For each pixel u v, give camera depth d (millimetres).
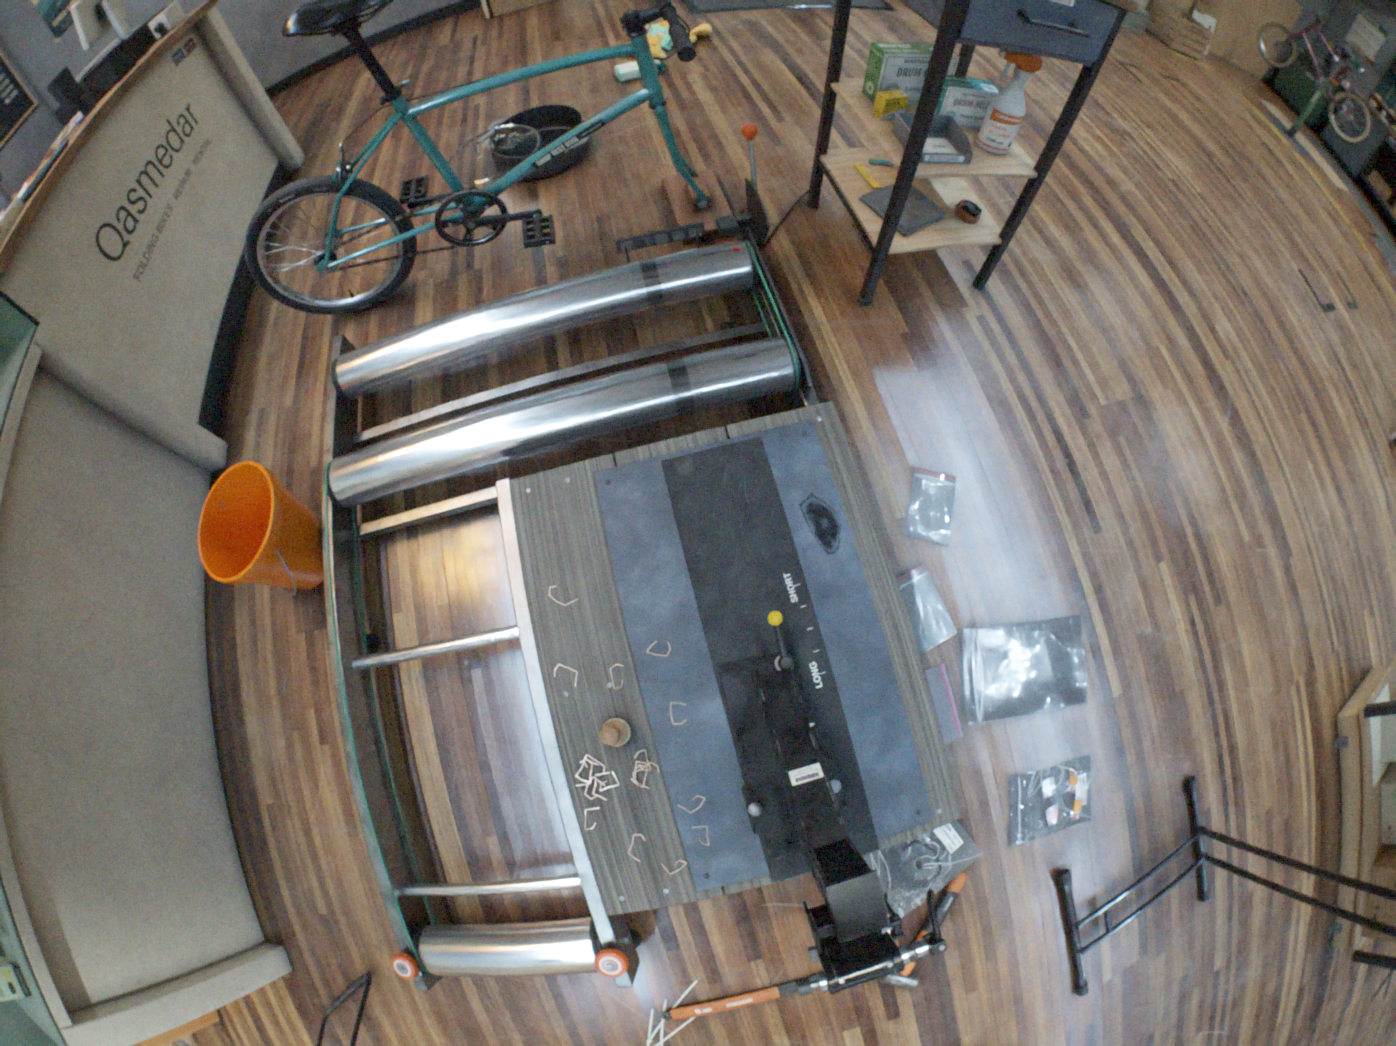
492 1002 776
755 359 1033
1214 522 1086
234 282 1339
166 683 839
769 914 861
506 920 851
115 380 765
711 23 1859
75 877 341
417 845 899
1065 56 616
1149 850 830
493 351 1158
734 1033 761
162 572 923
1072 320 1287
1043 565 1071
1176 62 2213
